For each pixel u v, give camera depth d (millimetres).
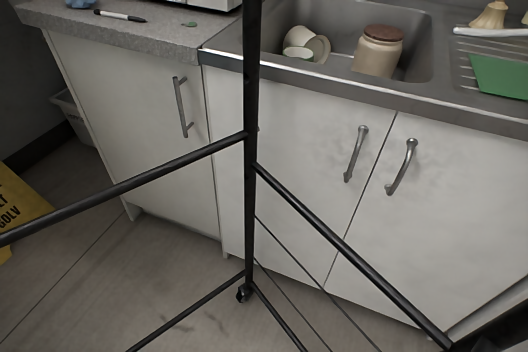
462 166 565
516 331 307
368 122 578
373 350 1050
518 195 561
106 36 661
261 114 663
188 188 1018
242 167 805
